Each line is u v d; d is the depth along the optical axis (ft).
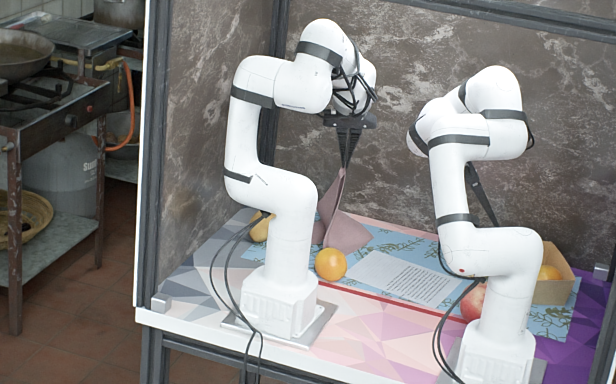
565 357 6.459
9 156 10.204
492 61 7.270
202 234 7.262
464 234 5.634
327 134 7.877
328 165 7.964
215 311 6.513
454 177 5.700
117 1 12.694
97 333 11.212
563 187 7.416
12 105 12.121
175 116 6.378
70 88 11.082
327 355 6.193
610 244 7.448
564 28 5.026
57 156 12.371
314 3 7.550
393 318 6.668
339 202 8.042
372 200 7.944
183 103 6.447
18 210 10.450
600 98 7.113
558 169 7.382
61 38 12.081
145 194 6.149
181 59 6.272
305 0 7.565
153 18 5.731
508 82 5.952
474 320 6.201
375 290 6.969
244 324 6.335
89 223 12.236
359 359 6.191
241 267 7.068
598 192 7.345
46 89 10.847
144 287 6.415
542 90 7.225
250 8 7.154
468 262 5.637
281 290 6.277
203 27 6.473
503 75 5.964
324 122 6.955
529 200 7.533
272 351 6.241
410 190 7.813
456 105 6.255
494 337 5.943
